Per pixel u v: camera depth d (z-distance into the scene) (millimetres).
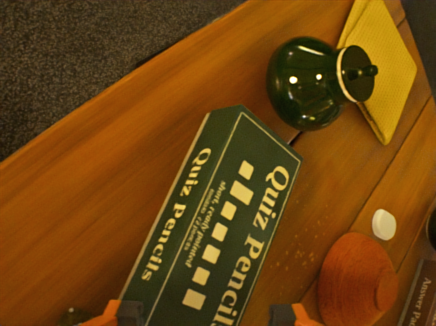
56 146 241
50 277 236
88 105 256
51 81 932
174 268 242
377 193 481
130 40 1068
